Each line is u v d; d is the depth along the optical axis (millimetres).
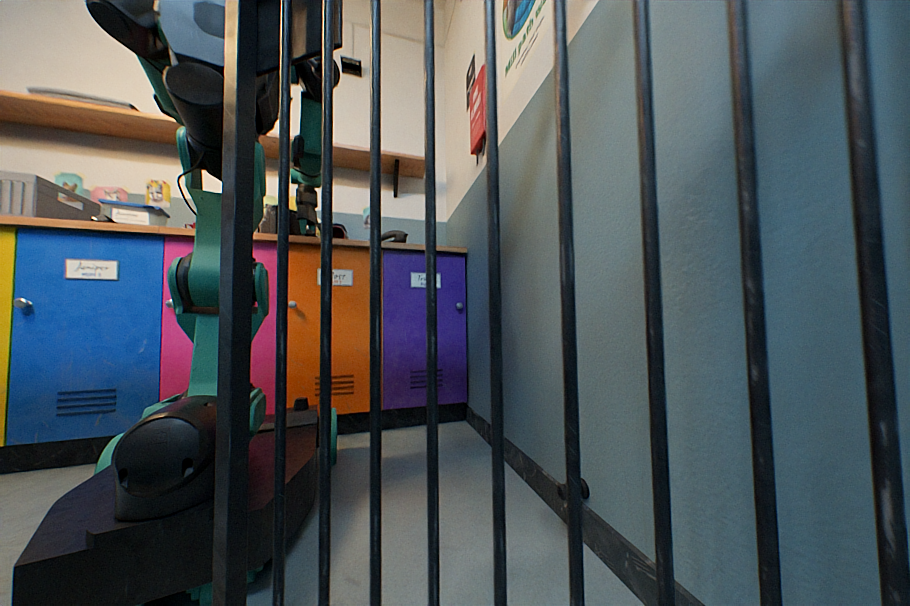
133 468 475
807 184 335
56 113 1340
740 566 396
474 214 1449
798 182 342
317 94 972
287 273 359
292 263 1309
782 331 355
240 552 366
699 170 446
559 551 658
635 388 555
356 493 899
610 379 614
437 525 285
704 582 439
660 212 507
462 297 1536
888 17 282
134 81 1547
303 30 380
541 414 868
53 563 437
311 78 940
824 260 322
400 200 1932
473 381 1464
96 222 1095
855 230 206
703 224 440
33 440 1040
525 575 596
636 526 553
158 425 505
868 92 201
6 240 1044
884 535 193
